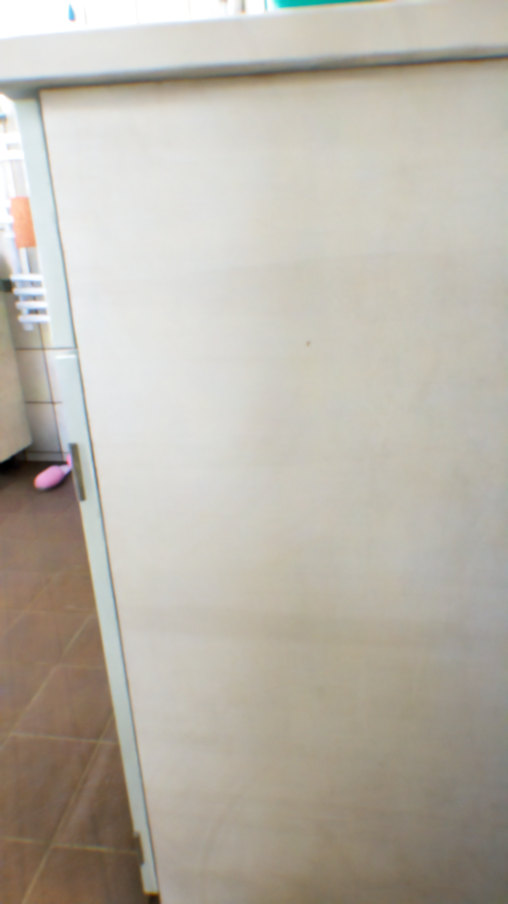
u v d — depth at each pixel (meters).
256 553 0.376
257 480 0.355
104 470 0.366
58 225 0.313
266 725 0.436
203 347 0.326
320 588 0.381
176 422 0.347
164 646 0.418
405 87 0.265
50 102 0.286
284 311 0.313
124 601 0.406
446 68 0.261
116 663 0.432
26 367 1.894
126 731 0.459
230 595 0.392
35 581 1.233
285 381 0.328
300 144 0.280
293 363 0.323
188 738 0.452
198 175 0.291
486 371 0.312
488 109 0.265
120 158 0.293
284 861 0.497
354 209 0.288
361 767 0.441
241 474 0.355
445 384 0.317
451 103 0.266
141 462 0.360
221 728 0.443
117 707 0.450
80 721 0.843
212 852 0.505
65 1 1.477
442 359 0.312
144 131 0.286
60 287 0.324
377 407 0.327
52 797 0.722
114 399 0.346
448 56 0.255
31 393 1.929
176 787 0.477
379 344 0.313
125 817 0.693
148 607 0.405
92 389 0.345
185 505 0.369
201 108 0.279
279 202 0.291
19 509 1.618
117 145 0.290
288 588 0.384
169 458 0.357
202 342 0.325
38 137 0.294
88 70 0.272
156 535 0.381
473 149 0.272
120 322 0.326
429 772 0.434
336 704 0.419
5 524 1.520
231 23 0.258
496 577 0.361
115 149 0.291
